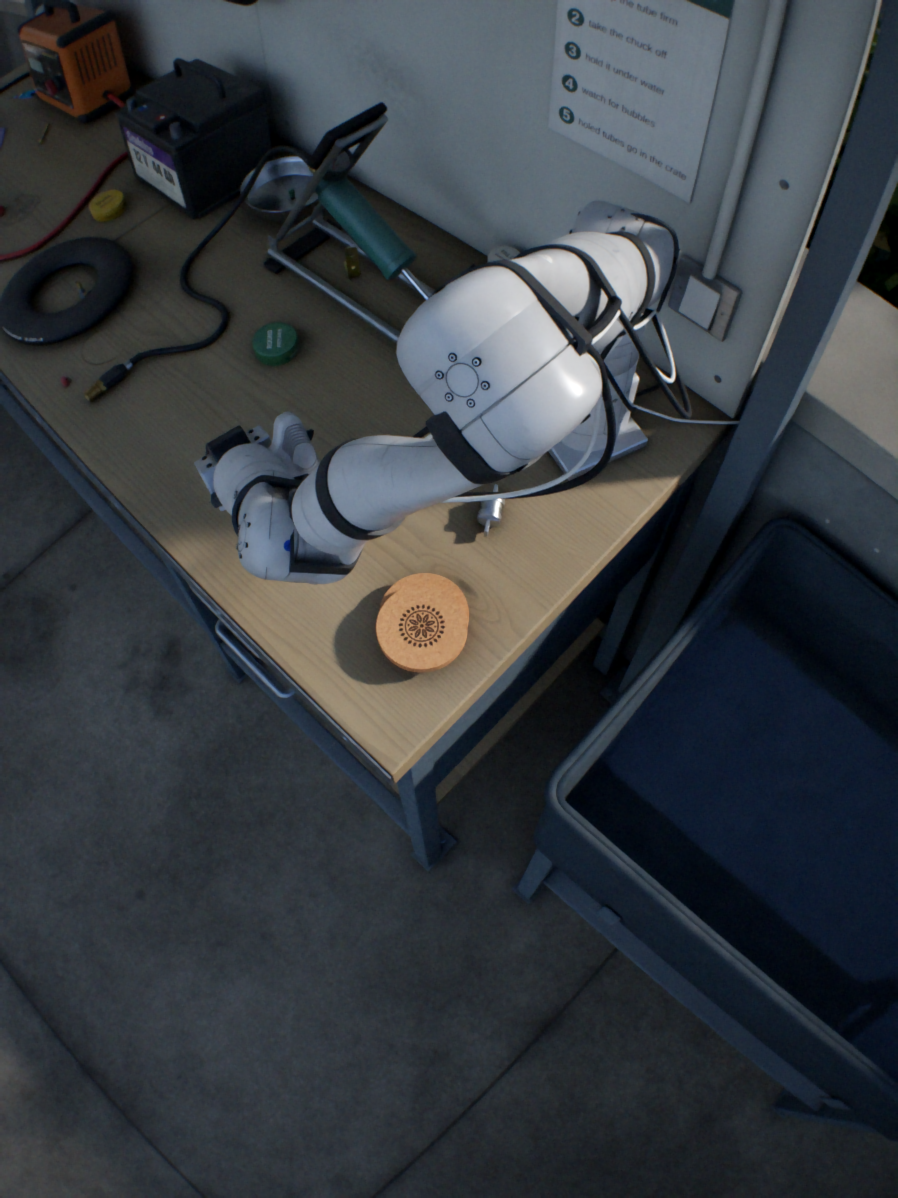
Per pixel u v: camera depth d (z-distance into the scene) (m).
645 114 0.852
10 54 2.060
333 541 0.659
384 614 0.953
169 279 1.245
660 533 1.345
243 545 0.718
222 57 1.332
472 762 1.601
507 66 0.939
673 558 1.504
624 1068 1.526
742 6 0.659
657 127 0.854
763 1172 1.398
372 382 1.140
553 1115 1.487
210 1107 1.489
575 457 1.063
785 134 0.745
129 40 1.495
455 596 0.973
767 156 0.782
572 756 1.009
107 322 1.208
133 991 1.595
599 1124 1.474
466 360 0.455
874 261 1.415
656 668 1.060
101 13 1.312
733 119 0.777
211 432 1.107
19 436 2.237
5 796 1.779
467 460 0.495
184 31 1.343
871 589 1.105
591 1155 1.444
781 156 0.769
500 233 1.189
